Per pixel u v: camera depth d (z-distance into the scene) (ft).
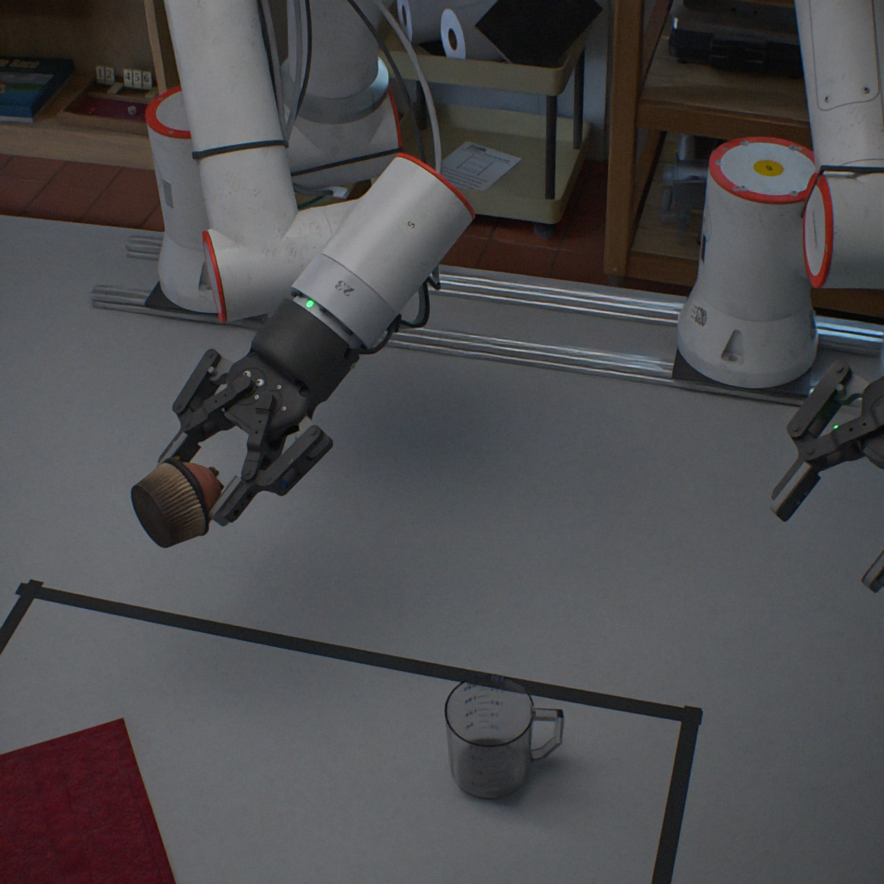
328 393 3.632
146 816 3.674
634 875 3.507
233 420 3.630
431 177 3.580
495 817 3.652
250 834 3.642
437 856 3.575
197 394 3.773
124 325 5.214
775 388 4.682
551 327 5.096
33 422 4.845
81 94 11.221
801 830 3.571
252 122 3.790
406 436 4.713
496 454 4.634
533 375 4.910
